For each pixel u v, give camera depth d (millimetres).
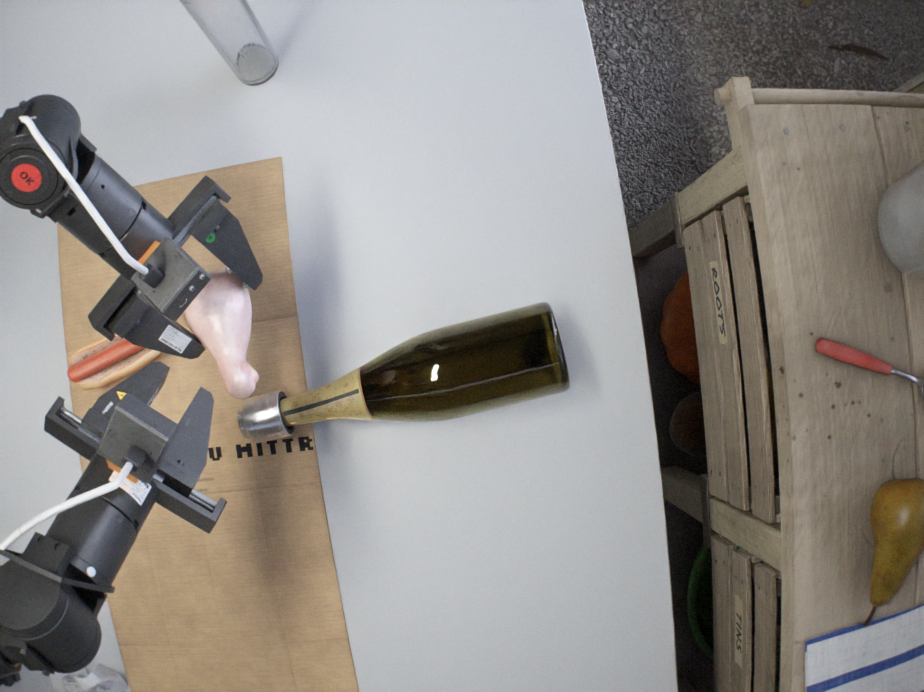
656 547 786
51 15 806
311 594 780
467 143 800
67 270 791
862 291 688
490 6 806
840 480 682
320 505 783
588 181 799
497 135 800
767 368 1020
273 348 789
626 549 786
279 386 787
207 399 575
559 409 791
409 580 784
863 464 682
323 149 799
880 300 688
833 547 680
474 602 783
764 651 806
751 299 804
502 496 787
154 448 460
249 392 613
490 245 796
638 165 1539
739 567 898
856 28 1555
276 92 802
